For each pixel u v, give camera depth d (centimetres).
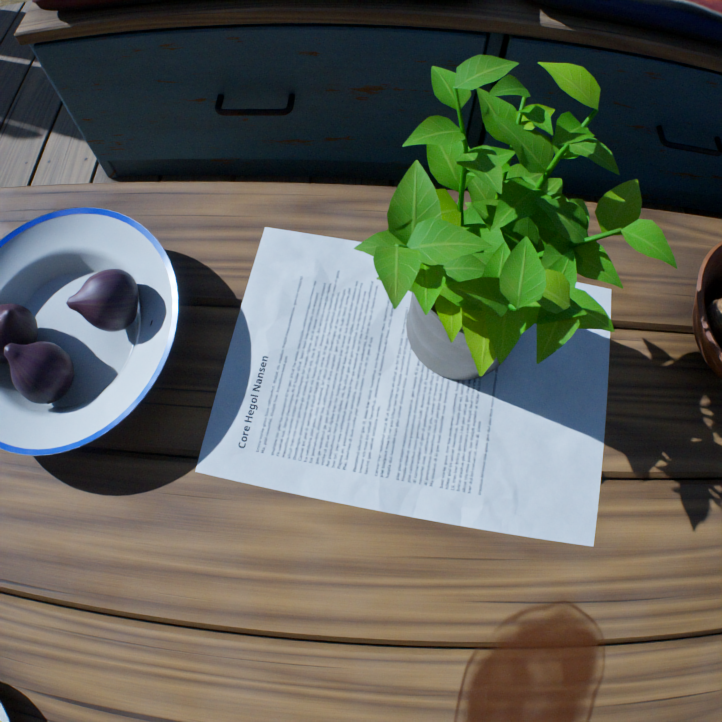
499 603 38.0
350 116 85.8
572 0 62.7
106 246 45.0
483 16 65.7
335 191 49.4
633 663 36.0
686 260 46.8
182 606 38.2
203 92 81.7
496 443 41.8
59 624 37.6
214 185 49.9
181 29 70.4
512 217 31.1
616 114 79.1
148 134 91.1
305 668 36.7
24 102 114.7
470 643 37.2
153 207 49.3
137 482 41.2
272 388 43.5
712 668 35.4
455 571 38.8
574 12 65.2
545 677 36.0
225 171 103.8
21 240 44.9
